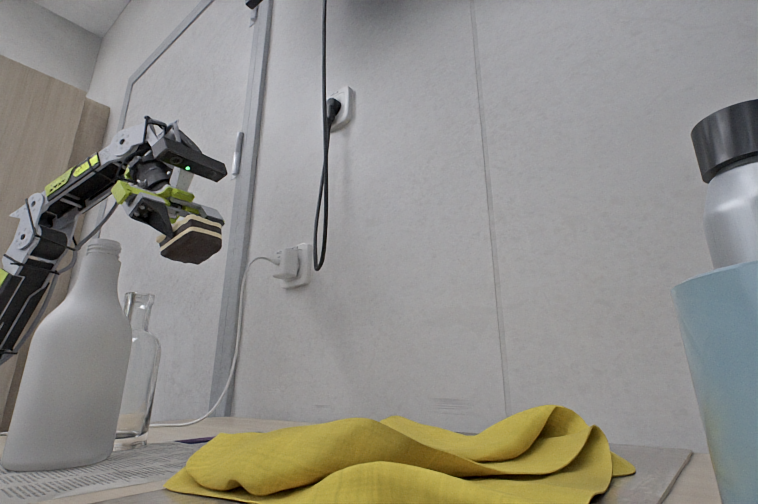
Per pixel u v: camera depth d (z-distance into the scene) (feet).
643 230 1.506
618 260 1.534
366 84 2.726
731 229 0.927
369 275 2.306
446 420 1.814
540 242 1.737
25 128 5.754
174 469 1.038
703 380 0.488
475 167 2.031
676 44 1.583
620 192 1.585
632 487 0.782
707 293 0.476
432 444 1.099
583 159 1.705
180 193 2.254
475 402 1.751
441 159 2.177
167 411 3.281
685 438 1.297
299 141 3.067
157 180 2.265
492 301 1.810
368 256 2.345
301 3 3.554
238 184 3.395
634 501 0.694
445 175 2.136
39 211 2.466
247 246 3.163
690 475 0.919
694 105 1.496
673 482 0.844
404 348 2.043
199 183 3.910
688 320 0.509
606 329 1.506
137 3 7.429
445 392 1.849
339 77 2.938
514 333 1.715
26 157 5.699
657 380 1.376
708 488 0.810
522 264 1.764
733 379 0.443
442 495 0.594
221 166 2.434
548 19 1.967
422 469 0.640
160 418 3.324
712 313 0.469
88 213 6.184
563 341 1.589
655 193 1.509
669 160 1.506
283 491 0.755
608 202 1.604
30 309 2.518
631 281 1.491
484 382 1.747
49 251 2.508
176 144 2.179
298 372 2.483
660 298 1.424
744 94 1.409
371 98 2.659
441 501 0.594
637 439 1.373
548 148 1.813
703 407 0.495
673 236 1.443
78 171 2.462
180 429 1.933
